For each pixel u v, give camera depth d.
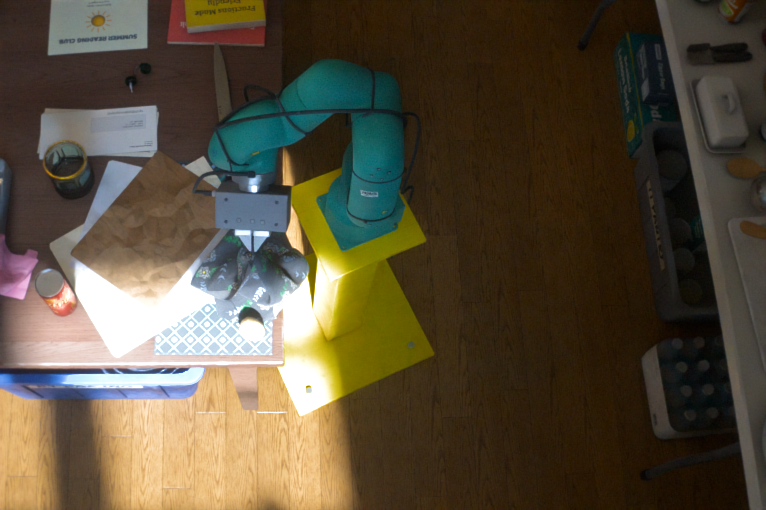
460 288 2.554
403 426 2.392
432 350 2.465
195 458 2.306
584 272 2.611
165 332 1.655
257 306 1.689
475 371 2.468
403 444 2.375
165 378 1.976
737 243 1.846
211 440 2.328
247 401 2.256
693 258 2.535
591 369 2.503
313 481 2.315
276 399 2.386
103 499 2.243
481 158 2.716
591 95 2.843
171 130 1.813
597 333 2.544
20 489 2.228
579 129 2.790
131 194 1.748
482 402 2.438
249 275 1.672
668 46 2.064
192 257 1.709
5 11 1.883
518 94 2.815
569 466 2.394
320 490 2.309
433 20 2.889
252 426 2.353
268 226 1.543
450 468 2.363
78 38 1.871
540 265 2.605
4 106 1.797
